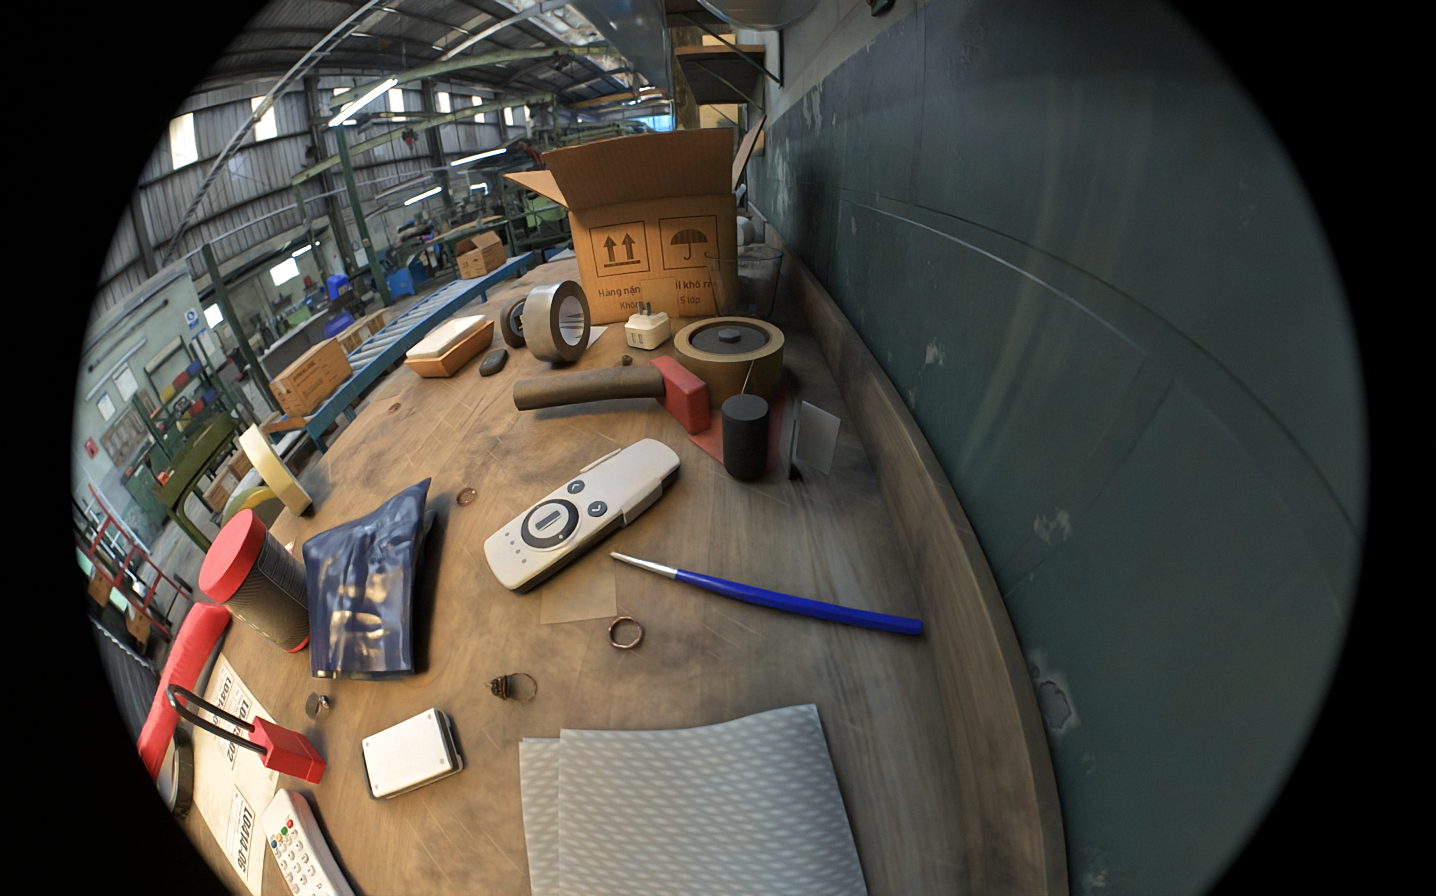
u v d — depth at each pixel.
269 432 0.799
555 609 0.198
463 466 0.294
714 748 0.135
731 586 0.200
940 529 0.171
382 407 0.396
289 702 0.116
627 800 0.121
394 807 0.096
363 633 0.145
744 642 0.185
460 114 4.901
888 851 0.099
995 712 0.106
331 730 0.115
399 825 0.089
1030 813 0.066
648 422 0.326
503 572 0.194
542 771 0.128
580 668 0.174
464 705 0.150
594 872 0.094
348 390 0.980
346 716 0.126
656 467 0.255
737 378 0.305
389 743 0.114
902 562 0.214
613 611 0.199
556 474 0.282
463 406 0.371
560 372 0.407
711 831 0.109
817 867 0.085
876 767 0.131
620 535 0.238
